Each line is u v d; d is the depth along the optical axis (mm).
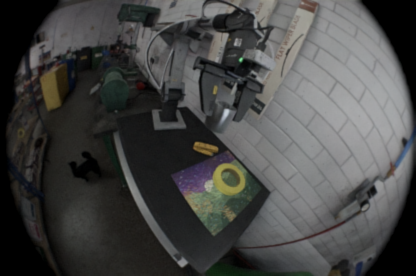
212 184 394
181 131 537
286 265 465
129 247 610
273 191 501
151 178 331
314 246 316
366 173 150
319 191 327
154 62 956
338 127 243
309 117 322
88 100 1602
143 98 869
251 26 148
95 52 2380
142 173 329
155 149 414
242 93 208
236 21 144
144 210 293
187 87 752
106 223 656
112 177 1019
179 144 476
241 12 132
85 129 1194
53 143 684
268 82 373
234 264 699
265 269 652
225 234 279
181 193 335
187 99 785
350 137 209
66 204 465
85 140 1094
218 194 373
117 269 368
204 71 173
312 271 264
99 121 530
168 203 297
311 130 327
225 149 557
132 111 710
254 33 165
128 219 809
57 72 624
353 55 104
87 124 1266
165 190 322
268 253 593
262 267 679
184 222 273
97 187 843
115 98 515
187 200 322
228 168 441
